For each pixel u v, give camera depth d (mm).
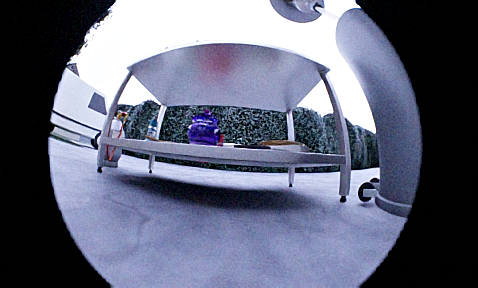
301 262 79
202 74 565
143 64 389
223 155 293
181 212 245
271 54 394
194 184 673
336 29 149
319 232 144
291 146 331
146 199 256
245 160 292
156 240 107
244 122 3710
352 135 3660
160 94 733
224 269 83
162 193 361
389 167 92
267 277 65
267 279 62
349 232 95
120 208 140
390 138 91
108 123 329
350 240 72
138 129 3619
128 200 197
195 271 71
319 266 56
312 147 3478
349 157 293
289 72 485
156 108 3823
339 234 107
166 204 270
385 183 101
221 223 224
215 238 159
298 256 94
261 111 4330
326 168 3534
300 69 440
